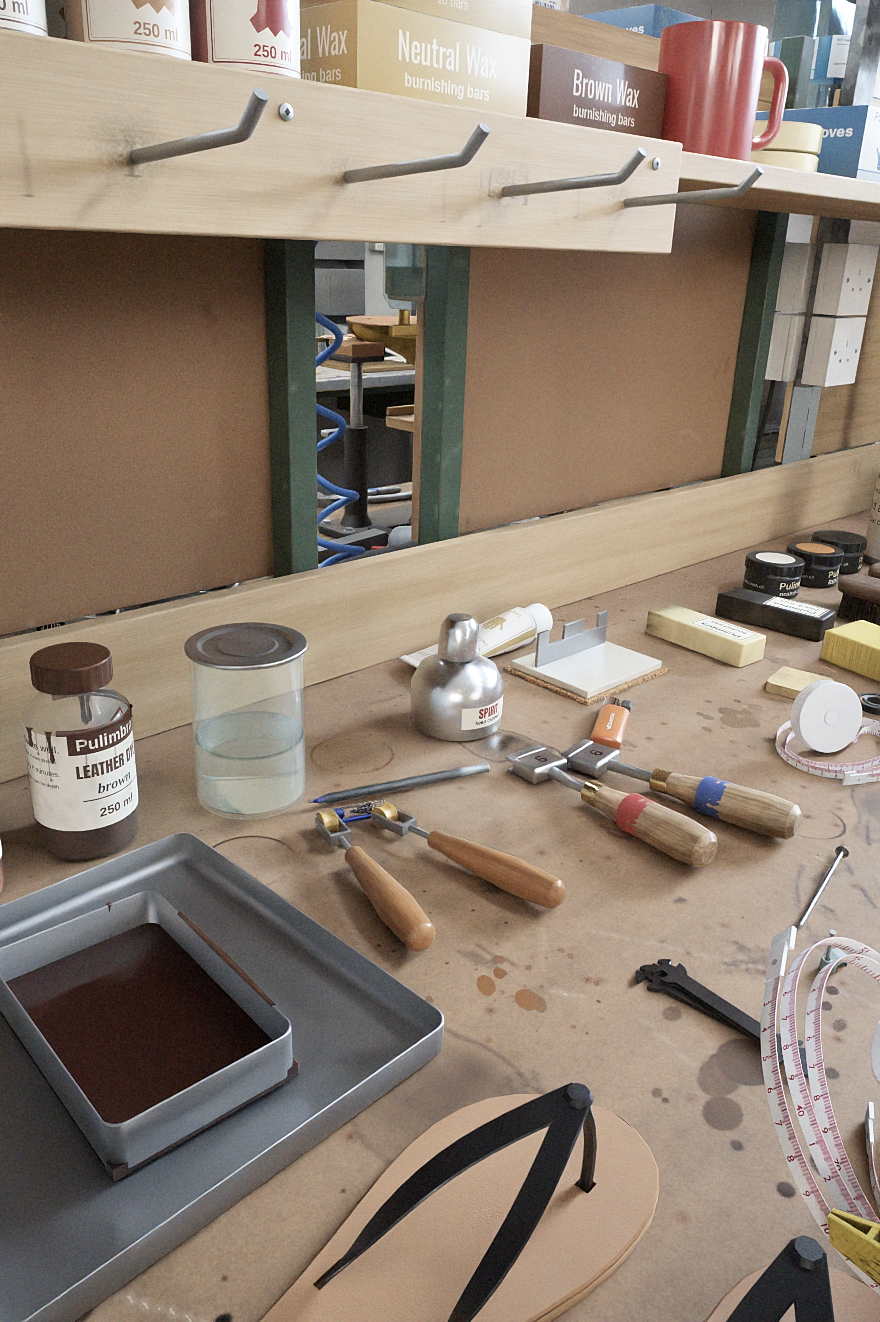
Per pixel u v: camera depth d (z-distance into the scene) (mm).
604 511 1109
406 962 550
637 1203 407
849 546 1245
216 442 846
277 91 466
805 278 1329
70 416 754
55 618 793
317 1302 364
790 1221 411
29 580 769
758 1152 442
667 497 1187
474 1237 390
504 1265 352
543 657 917
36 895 564
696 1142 446
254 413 864
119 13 477
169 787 714
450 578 968
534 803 713
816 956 568
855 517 1547
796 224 4529
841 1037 509
